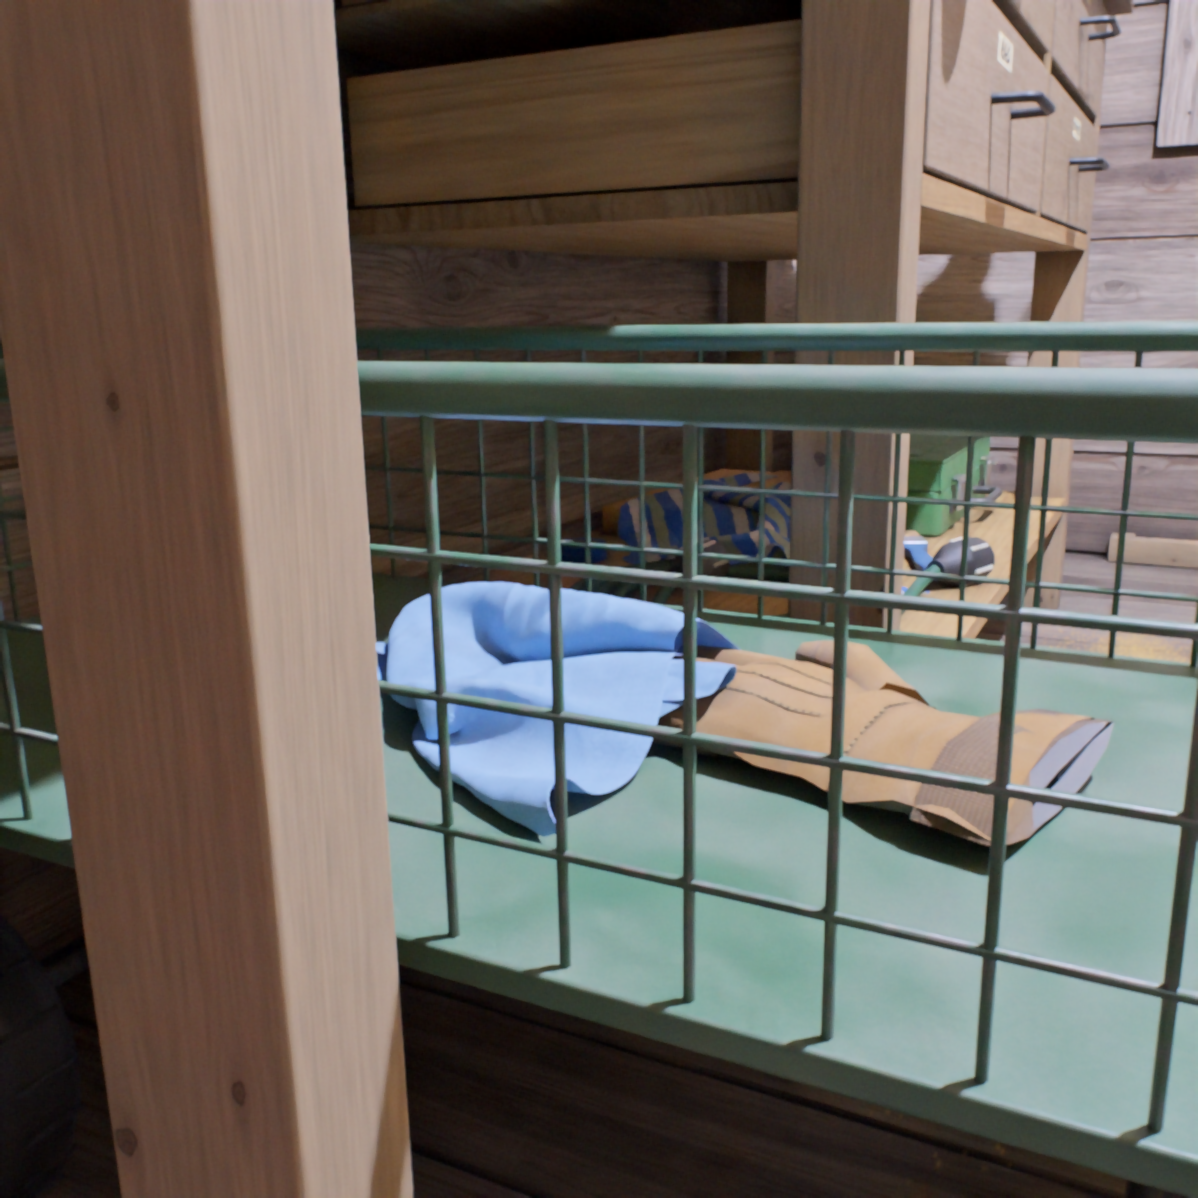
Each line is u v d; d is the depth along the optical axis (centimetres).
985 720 47.2
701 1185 66.0
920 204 76.4
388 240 106.3
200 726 26.8
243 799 26.7
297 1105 28.5
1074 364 171.8
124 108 23.7
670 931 38.6
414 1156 68.6
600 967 36.6
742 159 81.8
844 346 68.9
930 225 99.0
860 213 73.9
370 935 30.5
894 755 46.6
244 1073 28.9
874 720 49.4
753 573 129.1
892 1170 66.8
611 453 167.0
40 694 63.6
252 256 24.4
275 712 26.4
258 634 25.7
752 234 108.0
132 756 28.2
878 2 70.6
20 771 47.4
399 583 87.2
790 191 80.1
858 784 46.7
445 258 126.9
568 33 99.8
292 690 26.9
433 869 43.1
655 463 180.8
